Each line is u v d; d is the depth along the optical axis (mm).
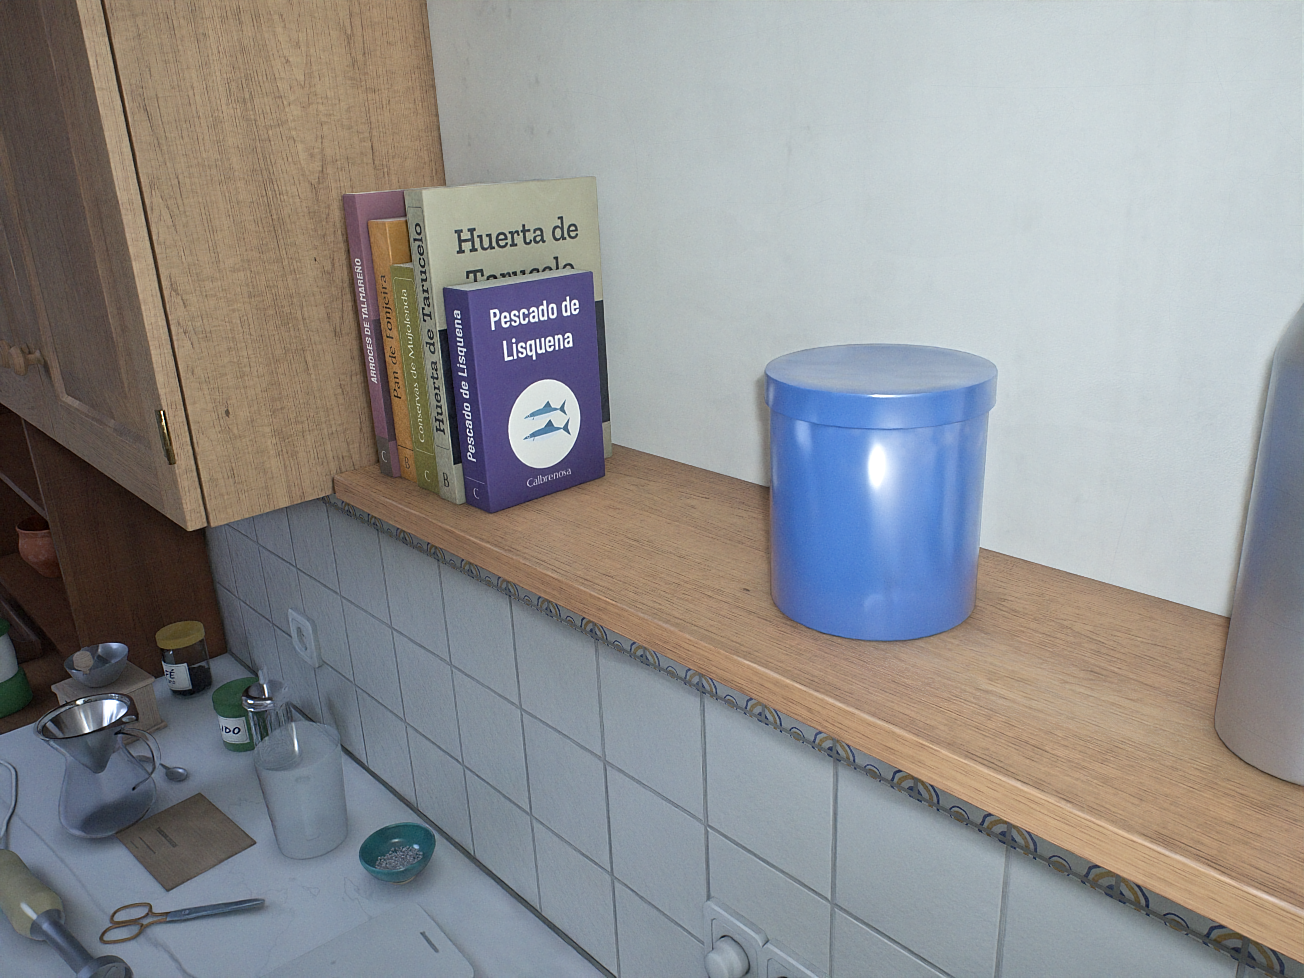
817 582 553
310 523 1504
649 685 974
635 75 790
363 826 1457
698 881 999
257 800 1526
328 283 958
